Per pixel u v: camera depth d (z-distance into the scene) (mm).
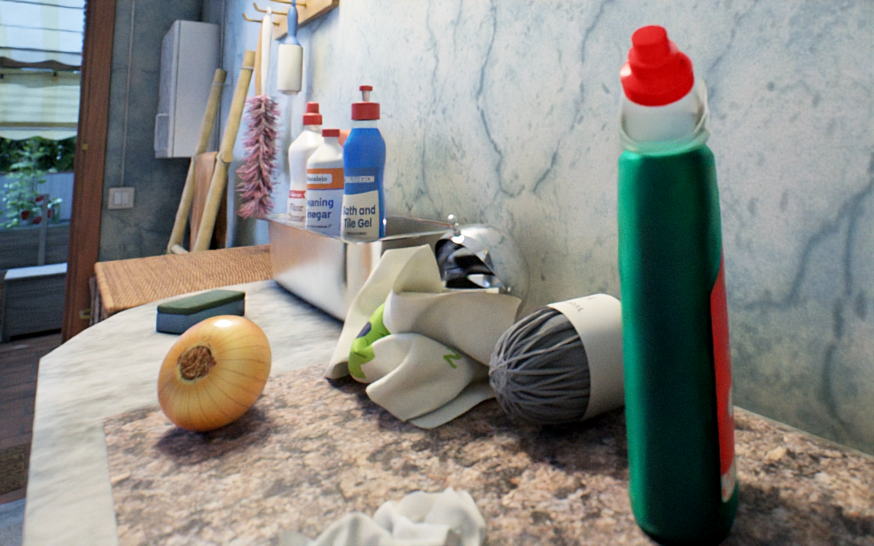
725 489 288
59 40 4404
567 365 392
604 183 563
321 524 308
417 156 869
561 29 626
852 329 380
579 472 353
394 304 449
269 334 651
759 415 425
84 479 359
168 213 2364
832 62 400
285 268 838
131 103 2324
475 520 272
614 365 405
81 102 2254
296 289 802
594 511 314
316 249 728
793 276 412
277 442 398
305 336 640
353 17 1107
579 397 391
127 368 552
